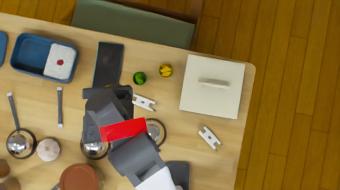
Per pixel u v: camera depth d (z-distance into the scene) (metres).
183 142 1.410
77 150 1.403
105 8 1.709
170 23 1.707
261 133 2.119
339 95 2.144
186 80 1.353
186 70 1.356
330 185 2.096
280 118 2.128
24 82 1.424
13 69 1.428
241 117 1.422
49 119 1.412
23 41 1.434
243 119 1.421
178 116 1.419
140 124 0.896
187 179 1.387
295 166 2.104
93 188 1.249
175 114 1.420
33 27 1.444
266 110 2.131
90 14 1.706
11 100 1.406
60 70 1.390
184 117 1.419
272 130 2.121
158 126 1.376
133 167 0.863
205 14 2.178
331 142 2.119
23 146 1.355
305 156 2.110
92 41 1.442
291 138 2.118
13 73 1.426
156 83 1.430
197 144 1.410
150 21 1.706
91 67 1.432
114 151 0.880
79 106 1.418
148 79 1.431
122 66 1.434
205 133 1.407
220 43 2.163
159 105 1.422
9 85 1.422
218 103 1.347
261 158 2.106
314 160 2.108
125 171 0.861
